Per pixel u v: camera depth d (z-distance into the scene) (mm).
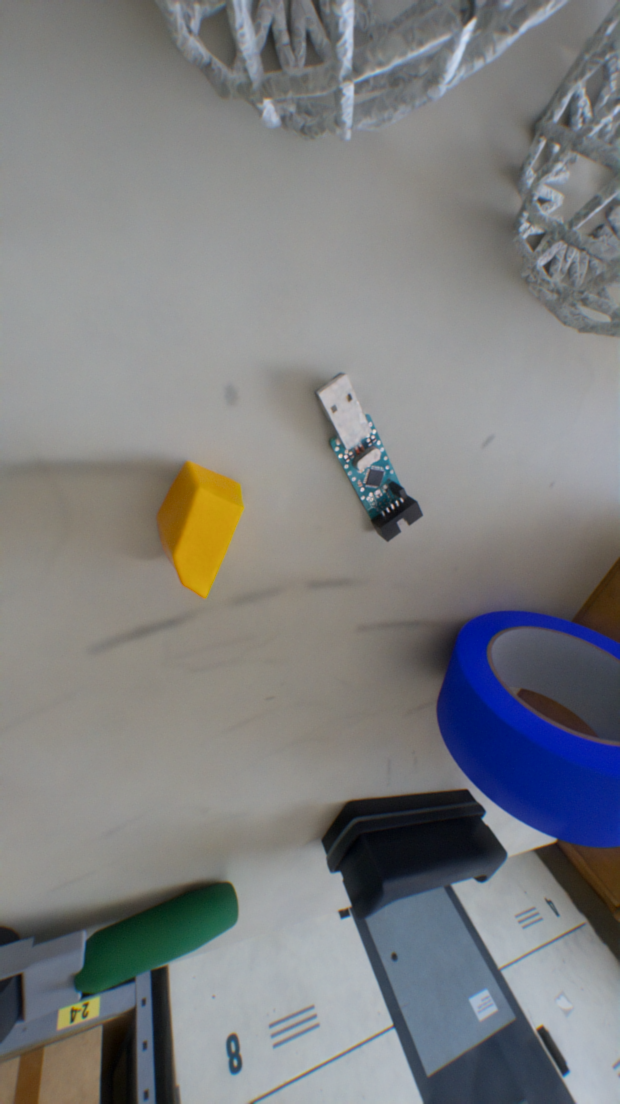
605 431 218
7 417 118
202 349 129
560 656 247
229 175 112
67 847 211
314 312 136
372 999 1189
